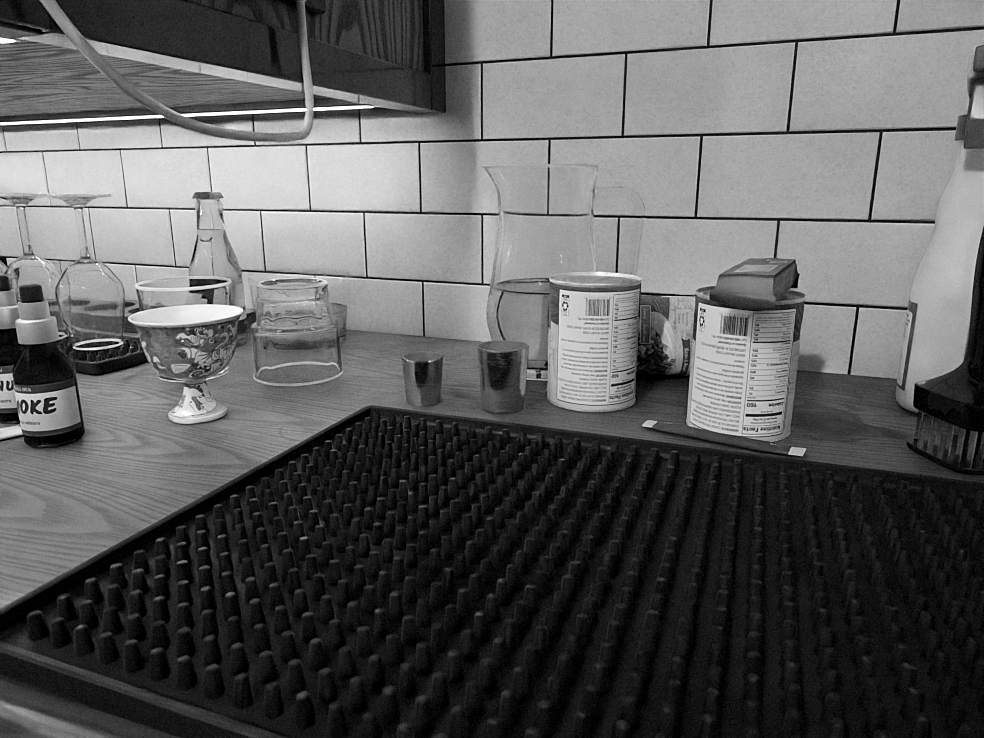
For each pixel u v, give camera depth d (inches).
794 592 11.31
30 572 12.84
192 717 8.72
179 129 35.35
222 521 13.60
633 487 16.04
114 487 16.42
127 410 21.97
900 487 15.34
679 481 16.36
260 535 13.20
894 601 11.67
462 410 21.96
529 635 10.80
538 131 28.50
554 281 21.59
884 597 11.23
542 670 10.02
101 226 38.95
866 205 24.72
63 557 13.35
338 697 9.50
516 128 28.81
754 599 11.05
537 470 16.29
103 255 39.42
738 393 18.96
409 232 31.79
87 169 38.35
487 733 8.56
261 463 17.82
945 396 17.42
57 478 16.92
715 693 9.01
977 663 9.61
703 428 19.82
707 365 19.39
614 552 12.77
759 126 25.42
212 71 18.61
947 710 8.96
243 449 18.75
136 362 27.32
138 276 38.78
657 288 28.16
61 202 39.70
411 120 30.48
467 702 9.15
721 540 13.66
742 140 25.73
